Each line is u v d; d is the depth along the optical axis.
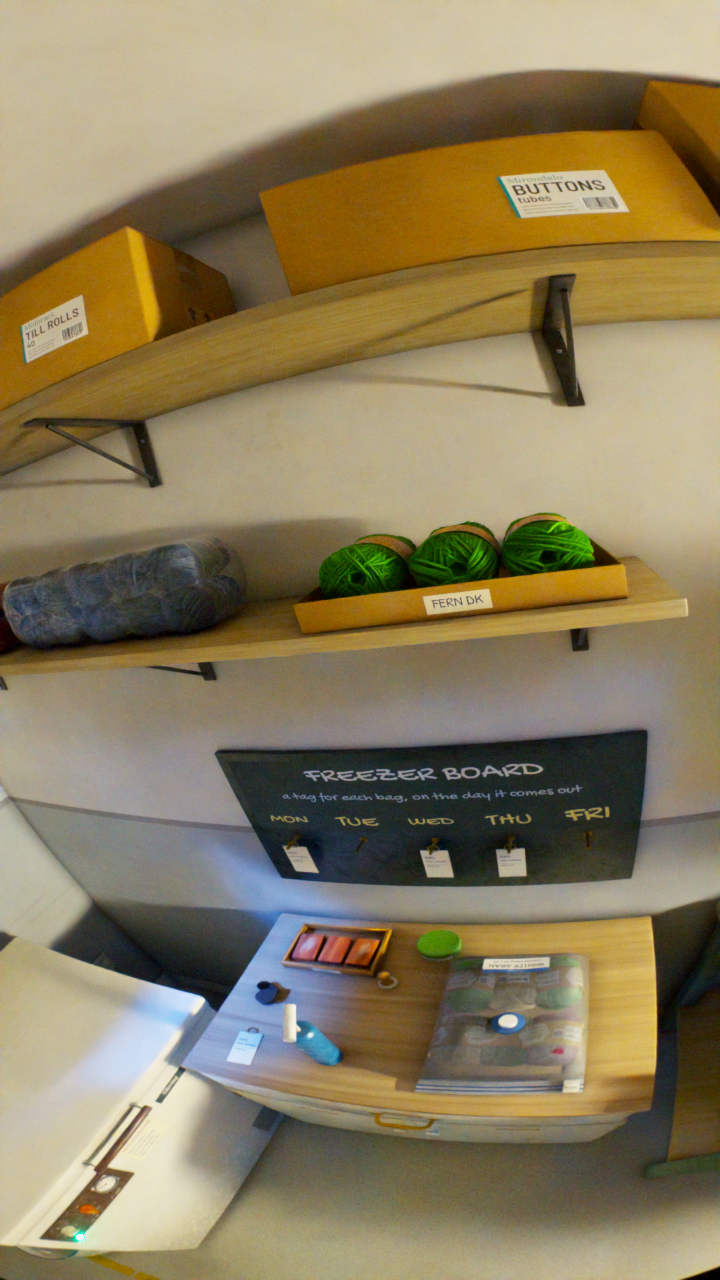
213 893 1.203
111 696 0.999
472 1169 0.587
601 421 0.598
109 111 0.241
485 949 0.902
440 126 0.358
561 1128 0.470
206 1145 0.593
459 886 0.944
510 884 0.910
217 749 0.973
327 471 0.721
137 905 1.366
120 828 1.187
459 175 0.312
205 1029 0.824
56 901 1.318
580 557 0.483
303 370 0.650
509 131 0.363
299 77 0.238
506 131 0.364
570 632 0.714
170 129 0.306
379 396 0.661
